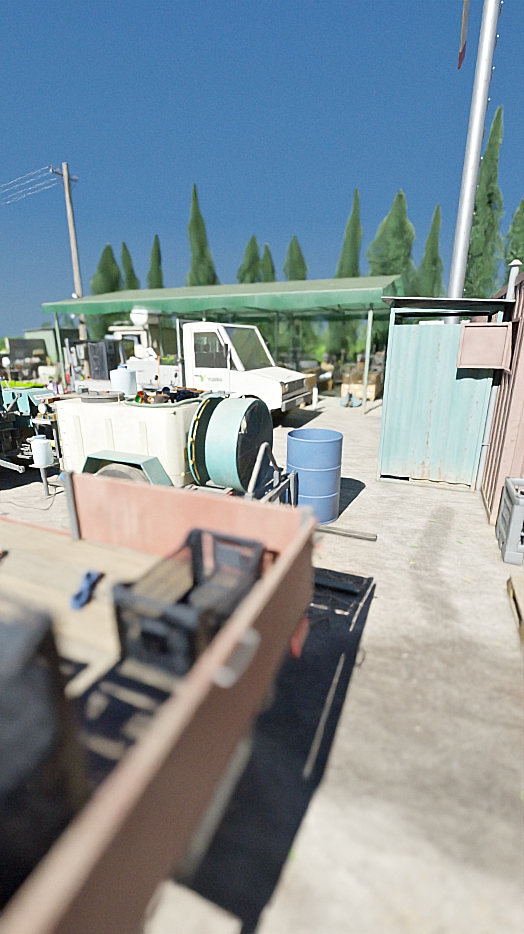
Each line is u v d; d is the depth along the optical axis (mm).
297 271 19942
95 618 1684
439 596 3016
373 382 12413
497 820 1604
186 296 11581
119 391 4336
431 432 5101
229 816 1620
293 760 1836
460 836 1552
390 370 5068
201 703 897
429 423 5081
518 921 1321
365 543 3810
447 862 1474
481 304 4873
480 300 4403
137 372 9131
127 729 1202
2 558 2147
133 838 709
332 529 3991
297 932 1298
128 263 23566
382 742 1920
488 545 3769
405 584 3167
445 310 4655
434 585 3153
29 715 776
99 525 2270
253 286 13237
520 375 3734
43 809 995
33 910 521
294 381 8657
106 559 2139
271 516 1820
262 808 1647
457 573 3317
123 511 2168
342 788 1720
